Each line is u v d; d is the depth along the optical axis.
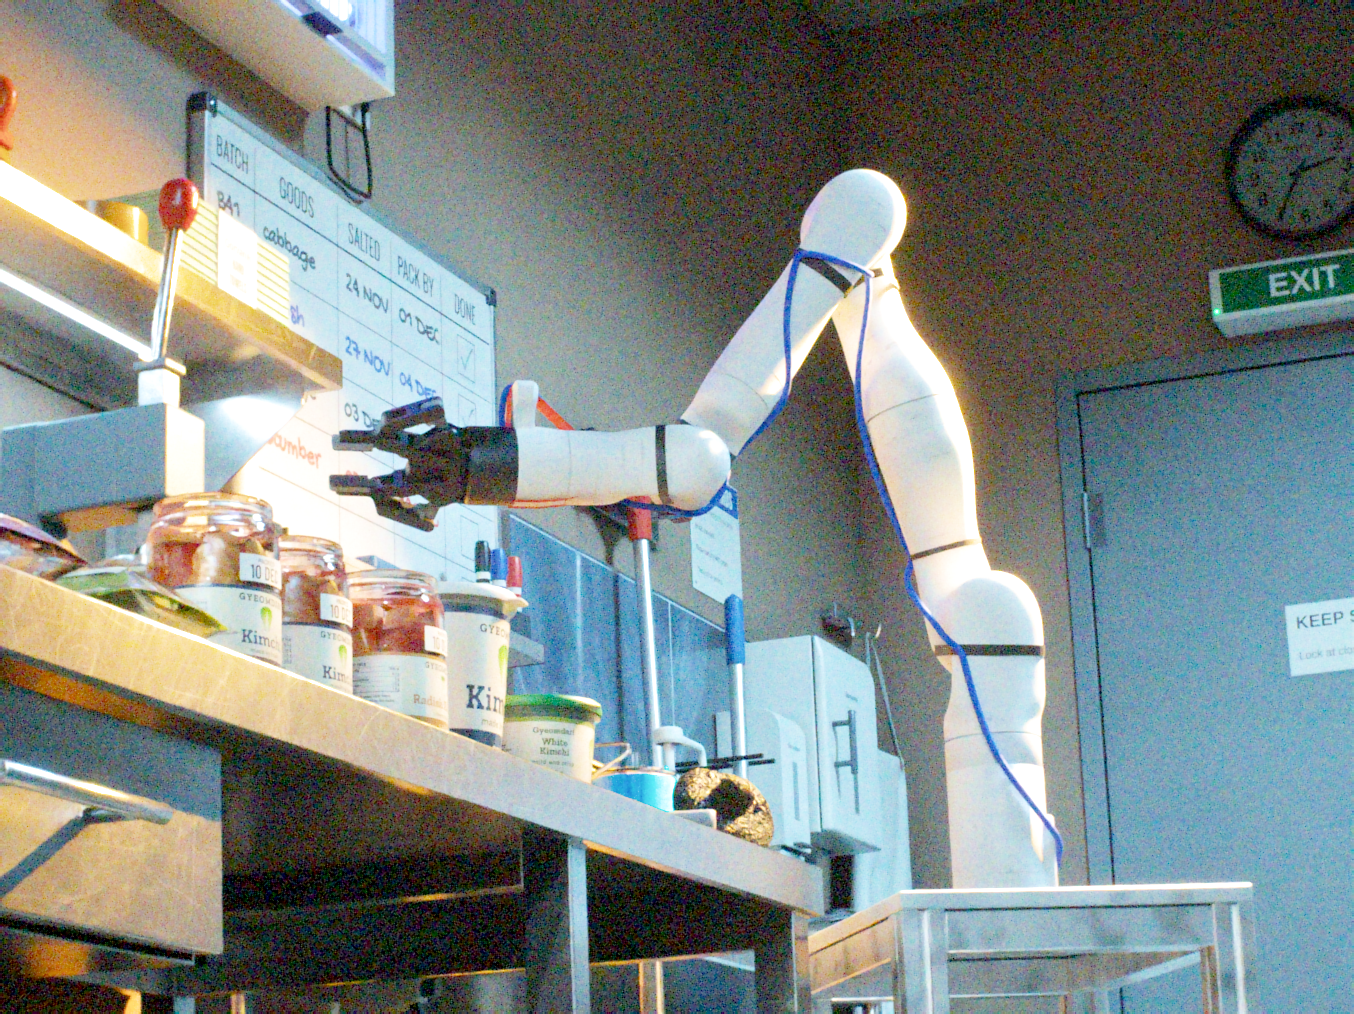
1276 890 4.975
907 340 2.907
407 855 2.464
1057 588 5.241
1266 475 5.149
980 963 2.940
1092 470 5.269
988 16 5.546
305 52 3.339
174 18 3.227
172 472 2.347
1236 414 5.194
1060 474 5.288
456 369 3.775
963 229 5.466
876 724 5.307
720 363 2.842
